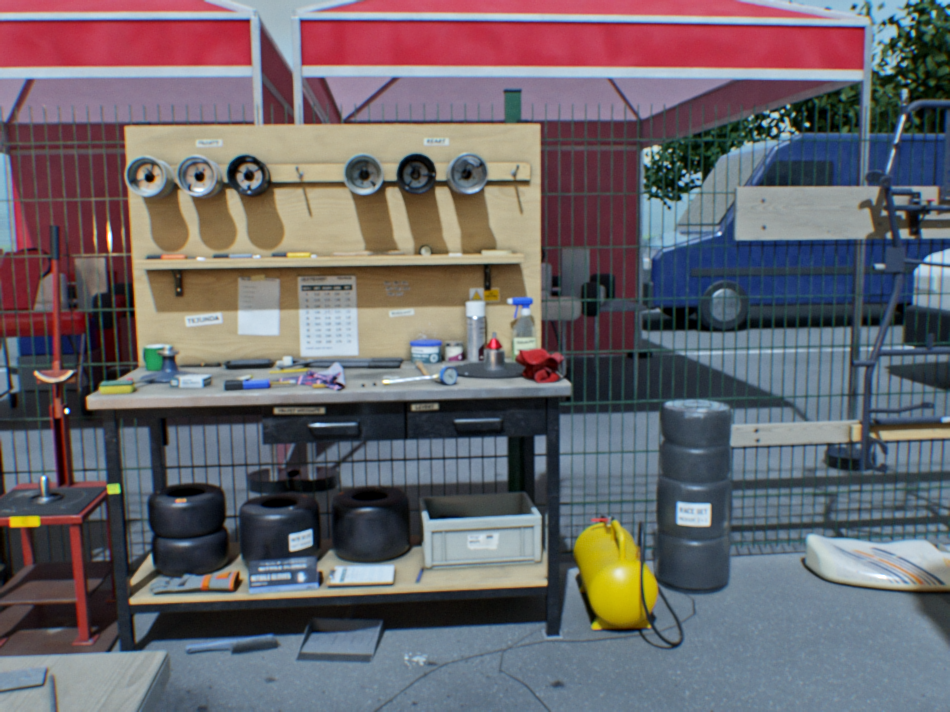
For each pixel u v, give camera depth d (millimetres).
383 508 3177
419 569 3135
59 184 8834
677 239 12030
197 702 2647
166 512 3033
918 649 2915
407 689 2716
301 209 3329
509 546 3167
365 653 2943
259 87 4588
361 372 3173
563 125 9222
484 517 3145
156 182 3181
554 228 9367
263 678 2790
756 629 3088
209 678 2791
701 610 3250
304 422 2873
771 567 3650
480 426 2928
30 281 6233
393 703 2636
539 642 3016
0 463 3365
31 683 1068
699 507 3330
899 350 3558
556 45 4717
